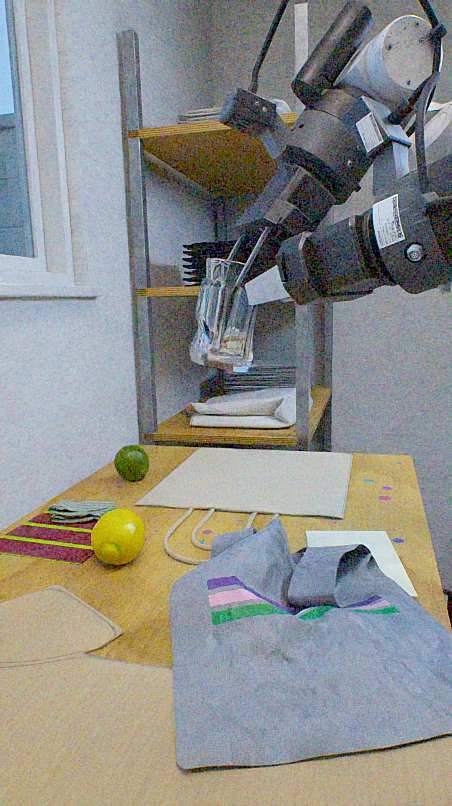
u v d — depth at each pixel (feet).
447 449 7.235
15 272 3.486
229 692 1.746
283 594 2.221
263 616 1.958
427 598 2.295
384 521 3.091
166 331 5.715
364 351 7.267
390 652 1.852
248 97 1.737
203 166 5.613
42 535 3.019
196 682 1.779
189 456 4.464
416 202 1.314
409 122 2.061
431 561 2.612
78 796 1.398
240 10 6.897
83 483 3.887
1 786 1.433
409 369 7.172
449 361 7.038
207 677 1.793
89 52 4.086
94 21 4.149
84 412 4.119
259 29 6.884
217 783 1.425
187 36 6.160
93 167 4.178
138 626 2.152
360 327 7.225
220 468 4.115
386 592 2.255
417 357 7.122
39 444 3.569
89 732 1.606
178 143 4.773
